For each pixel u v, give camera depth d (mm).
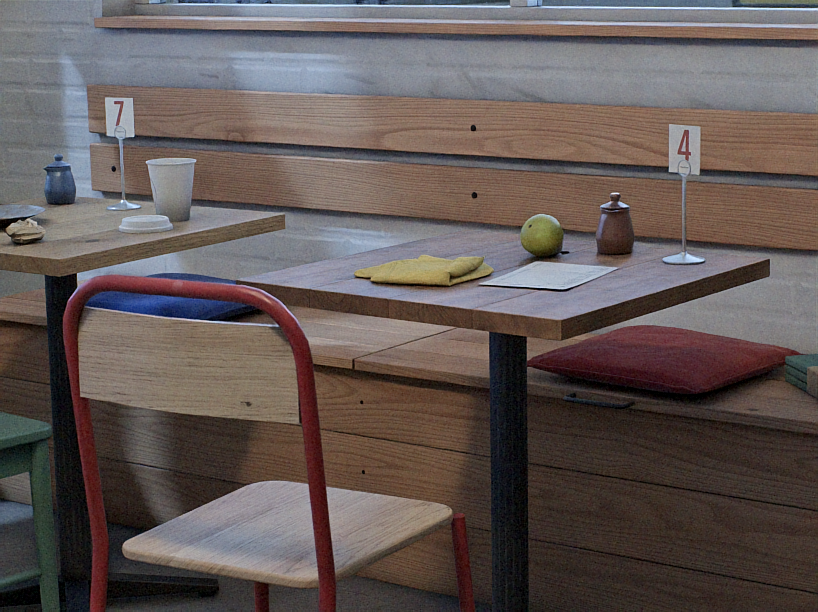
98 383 2574
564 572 3659
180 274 4414
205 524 2762
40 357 4391
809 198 3689
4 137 4965
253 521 2772
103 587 2675
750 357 3560
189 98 4548
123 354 2537
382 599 3814
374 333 4078
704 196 3816
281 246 4492
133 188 4698
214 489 4145
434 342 3978
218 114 4505
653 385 3464
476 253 3251
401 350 3908
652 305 2876
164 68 4614
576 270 3060
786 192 3714
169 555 2627
